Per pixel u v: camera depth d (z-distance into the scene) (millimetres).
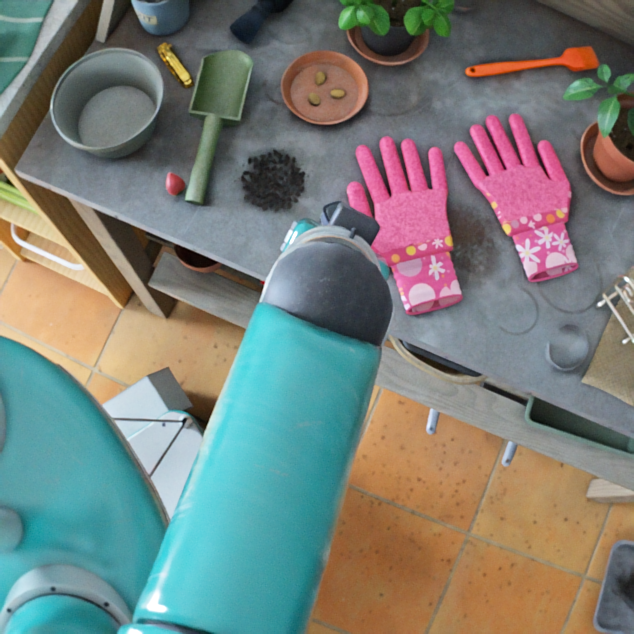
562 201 929
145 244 1725
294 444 309
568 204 930
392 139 944
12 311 1747
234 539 277
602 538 1666
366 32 940
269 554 277
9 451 738
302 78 969
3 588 699
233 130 949
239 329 1762
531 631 1604
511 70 984
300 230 493
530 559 1649
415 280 896
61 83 891
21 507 725
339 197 931
